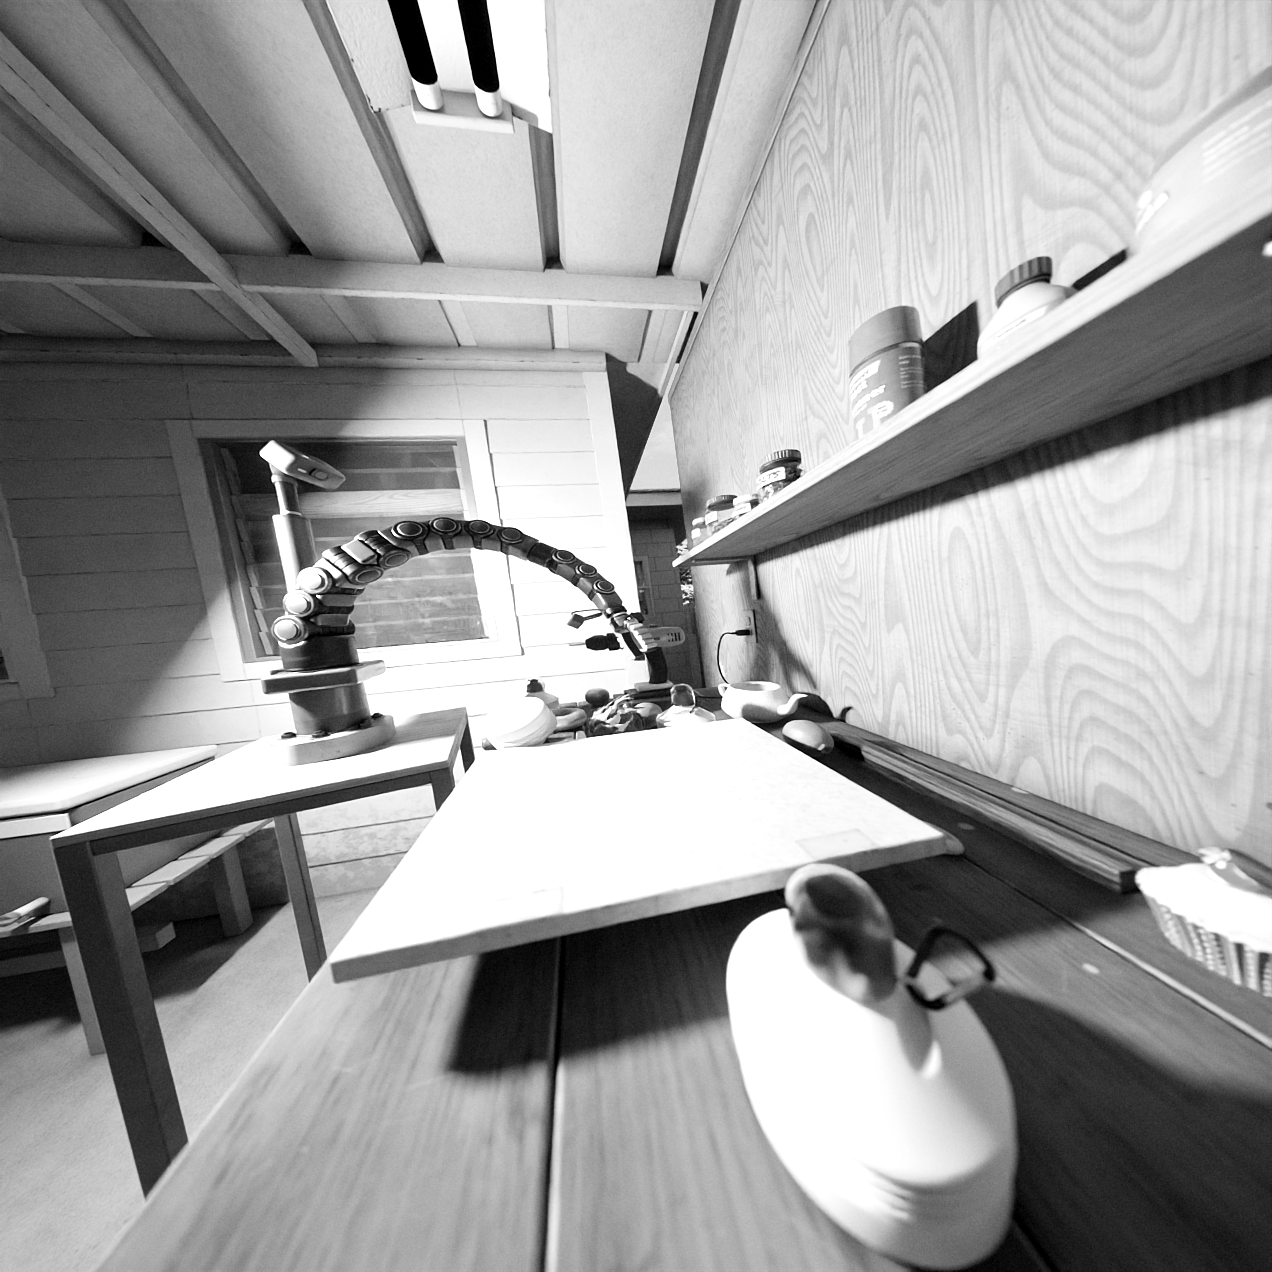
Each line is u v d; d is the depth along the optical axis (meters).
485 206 0.766
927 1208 0.106
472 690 1.255
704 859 0.235
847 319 0.500
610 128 0.659
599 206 0.783
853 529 0.545
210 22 0.514
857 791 0.303
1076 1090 0.147
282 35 0.530
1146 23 0.238
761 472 0.561
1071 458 0.302
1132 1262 0.109
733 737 0.455
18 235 0.753
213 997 0.888
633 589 1.310
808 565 0.662
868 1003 0.136
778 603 0.780
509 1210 0.128
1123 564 0.283
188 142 0.634
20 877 0.746
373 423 1.161
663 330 1.141
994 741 0.394
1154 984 0.183
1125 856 0.260
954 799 0.344
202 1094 0.695
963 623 0.408
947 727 0.445
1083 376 0.216
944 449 0.310
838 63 0.457
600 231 0.833
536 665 1.279
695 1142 0.141
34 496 1.046
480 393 1.213
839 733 0.568
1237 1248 0.110
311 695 0.559
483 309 1.015
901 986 0.149
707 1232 0.121
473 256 0.867
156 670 1.112
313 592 0.556
